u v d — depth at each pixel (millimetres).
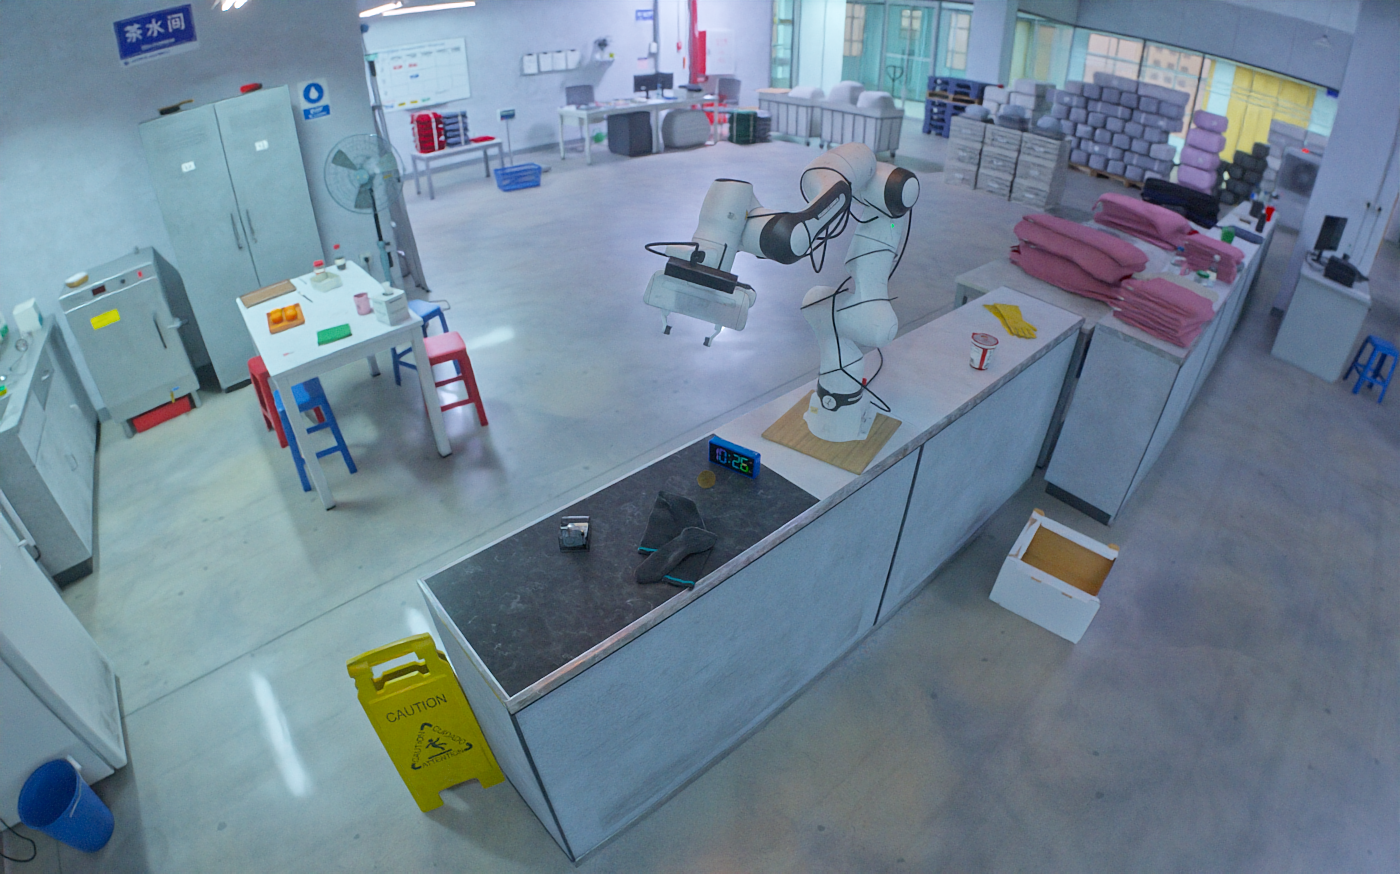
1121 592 2455
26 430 2110
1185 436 3386
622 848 1713
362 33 3717
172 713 1934
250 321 2870
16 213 2623
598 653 1223
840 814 1793
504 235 6075
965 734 1991
